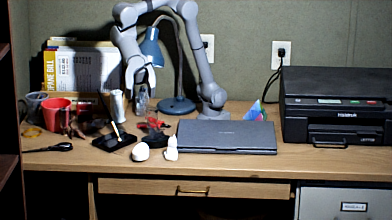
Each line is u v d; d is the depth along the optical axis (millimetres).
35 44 3115
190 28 2764
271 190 2629
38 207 3030
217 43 3073
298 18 3019
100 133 2843
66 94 2984
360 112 2713
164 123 2912
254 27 3042
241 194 2641
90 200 2697
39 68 3152
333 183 2619
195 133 2779
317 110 2720
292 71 2975
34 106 2881
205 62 2844
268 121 2882
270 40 3057
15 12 2889
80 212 2998
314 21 3020
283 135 2765
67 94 2984
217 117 2934
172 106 3016
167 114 3005
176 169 2603
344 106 2709
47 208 3024
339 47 3053
